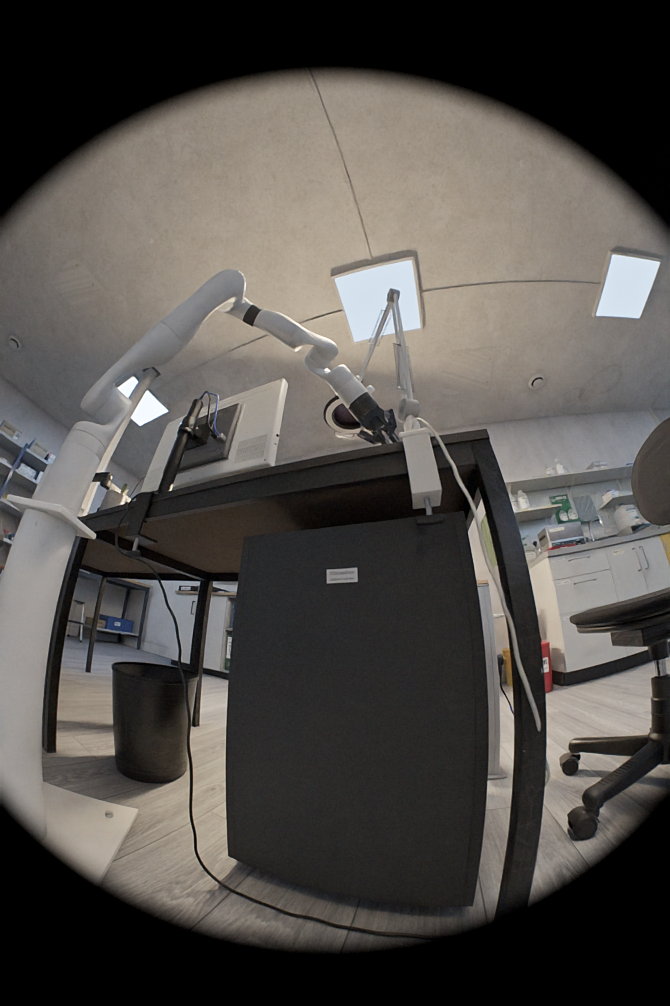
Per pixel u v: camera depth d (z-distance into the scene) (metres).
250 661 0.388
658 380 1.598
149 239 1.095
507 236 1.059
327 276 1.502
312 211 1.093
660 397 1.768
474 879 0.137
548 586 1.434
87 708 0.714
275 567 0.450
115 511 0.597
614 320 1.298
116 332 1.693
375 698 0.311
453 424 2.792
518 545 0.271
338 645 0.360
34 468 2.153
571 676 1.127
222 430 0.732
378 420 0.699
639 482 0.527
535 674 0.207
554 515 2.046
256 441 0.687
